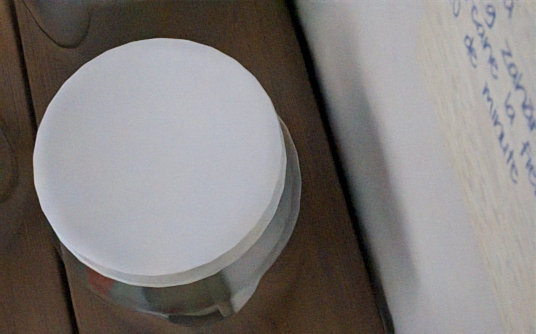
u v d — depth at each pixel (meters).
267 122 0.348
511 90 0.180
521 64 0.170
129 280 0.342
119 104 0.354
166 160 0.347
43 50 0.514
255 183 0.342
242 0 0.517
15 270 0.479
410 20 0.266
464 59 0.207
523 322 0.213
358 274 0.471
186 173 0.345
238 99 0.352
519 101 0.177
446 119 0.238
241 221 0.338
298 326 0.464
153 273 0.334
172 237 0.338
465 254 0.272
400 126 0.321
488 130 0.203
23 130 0.501
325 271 0.472
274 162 0.344
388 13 0.292
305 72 0.503
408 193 0.338
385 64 0.319
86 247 0.338
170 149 0.348
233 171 0.344
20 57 0.516
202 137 0.348
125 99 0.354
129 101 0.354
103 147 0.349
